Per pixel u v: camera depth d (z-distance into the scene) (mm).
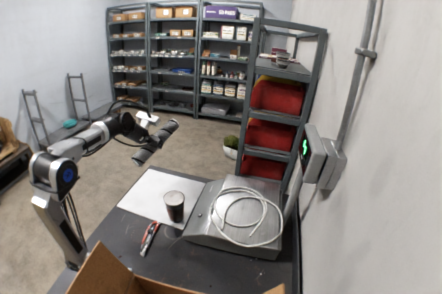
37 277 970
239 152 1096
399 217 219
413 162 214
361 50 346
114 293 297
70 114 2911
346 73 513
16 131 1926
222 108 3632
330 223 459
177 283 521
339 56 580
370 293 220
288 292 515
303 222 689
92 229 1499
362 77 410
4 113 1690
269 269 586
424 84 200
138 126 588
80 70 2902
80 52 2783
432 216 157
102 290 275
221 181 838
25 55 1800
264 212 669
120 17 3066
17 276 897
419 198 188
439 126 169
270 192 768
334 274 355
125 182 2088
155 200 805
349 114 429
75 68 2781
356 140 412
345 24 527
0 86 1549
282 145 1085
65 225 319
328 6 724
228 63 3521
